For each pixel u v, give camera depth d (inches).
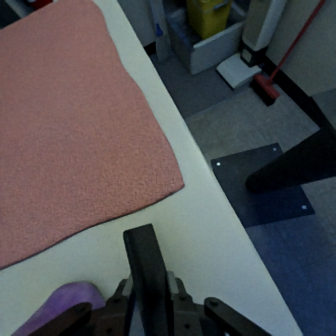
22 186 8.99
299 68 39.84
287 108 44.72
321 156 15.74
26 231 7.94
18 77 12.88
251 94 48.54
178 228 6.73
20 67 13.34
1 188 9.25
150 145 8.16
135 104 9.30
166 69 59.38
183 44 49.30
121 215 7.21
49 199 8.34
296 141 41.19
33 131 10.35
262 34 38.11
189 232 6.59
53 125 10.16
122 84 10.10
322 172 17.07
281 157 23.24
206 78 54.14
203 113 49.67
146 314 3.77
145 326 3.63
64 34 13.72
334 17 29.49
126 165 8.10
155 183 7.38
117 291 3.98
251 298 5.49
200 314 3.21
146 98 9.56
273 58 45.67
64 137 9.62
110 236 7.19
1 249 7.85
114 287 6.46
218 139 45.71
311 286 31.28
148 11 51.36
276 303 5.32
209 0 39.27
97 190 7.94
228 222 6.43
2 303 7.14
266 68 49.44
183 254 6.36
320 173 17.42
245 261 5.88
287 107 44.82
